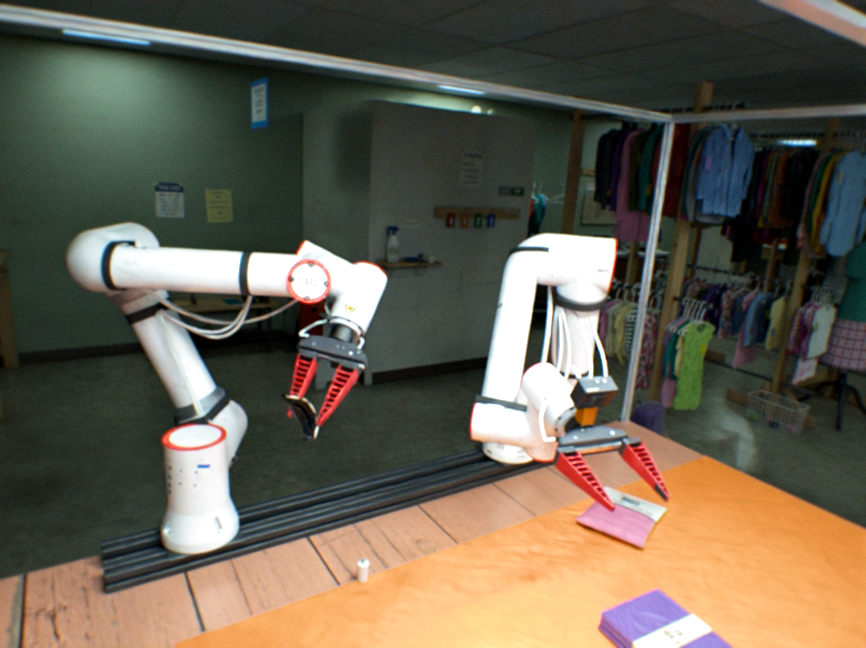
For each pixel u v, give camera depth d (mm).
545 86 5042
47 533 2461
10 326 4286
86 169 4355
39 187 4227
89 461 3078
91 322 4631
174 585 1063
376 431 3654
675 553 1241
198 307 4711
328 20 3238
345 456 3308
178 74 4519
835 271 4449
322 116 4712
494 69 4409
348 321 1091
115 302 1121
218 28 3549
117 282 987
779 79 4069
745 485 1550
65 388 4036
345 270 1125
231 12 3163
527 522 1329
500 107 6158
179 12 3214
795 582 1163
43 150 4184
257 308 5288
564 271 1248
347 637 967
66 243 4406
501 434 1149
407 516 1328
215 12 3179
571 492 1472
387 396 4243
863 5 2413
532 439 1133
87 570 1086
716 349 6026
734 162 2942
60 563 2282
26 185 4182
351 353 1066
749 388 4858
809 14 682
